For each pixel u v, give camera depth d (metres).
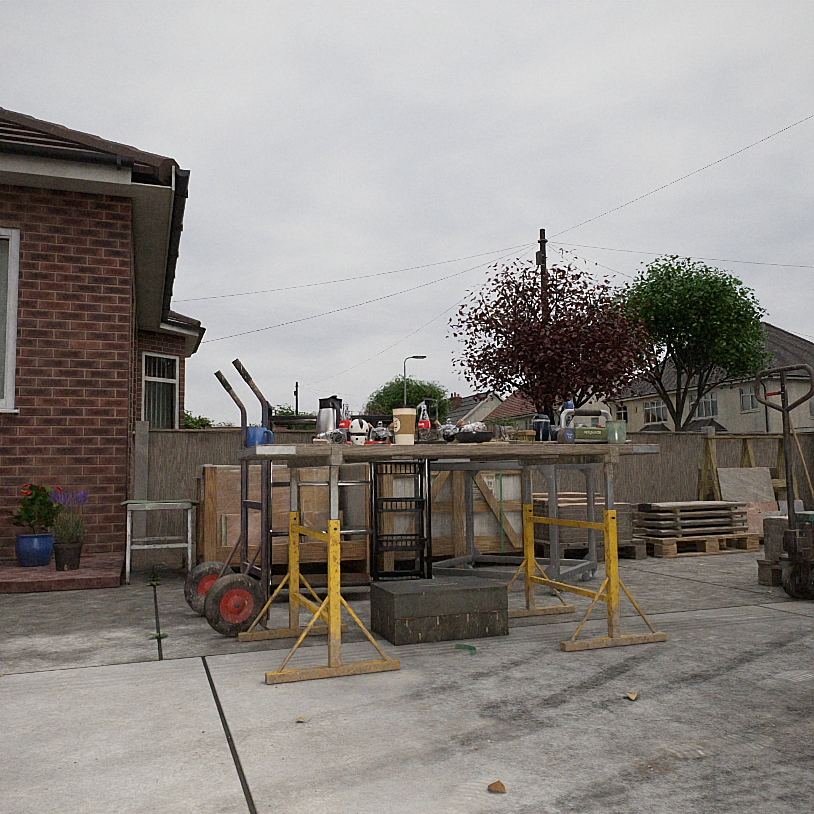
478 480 5.208
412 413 2.717
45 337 5.666
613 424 2.972
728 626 3.175
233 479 5.207
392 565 4.962
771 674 2.428
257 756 1.783
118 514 5.732
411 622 2.931
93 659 2.754
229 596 3.103
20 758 1.791
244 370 3.281
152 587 4.522
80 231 5.816
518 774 1.655
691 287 27.558
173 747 1.849
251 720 2.045
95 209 5.869
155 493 5.749
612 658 2.663
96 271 5.830
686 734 1.890
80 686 2.401
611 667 2.542
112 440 5.764
